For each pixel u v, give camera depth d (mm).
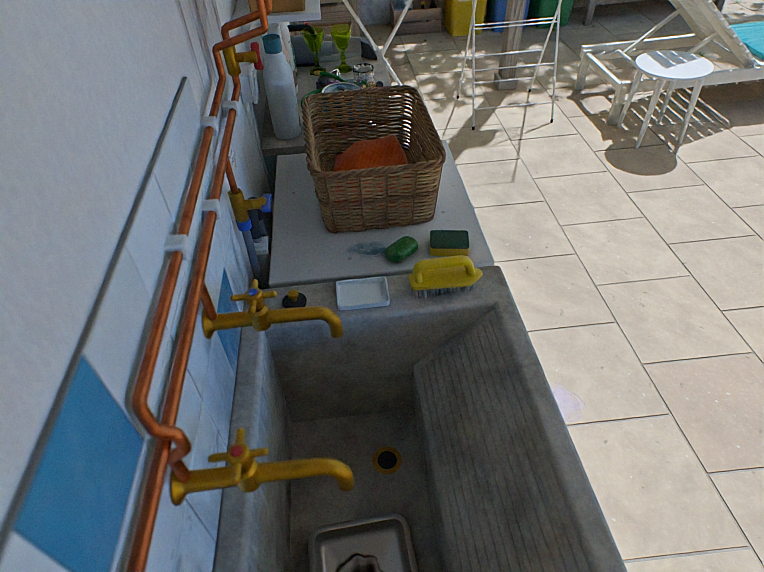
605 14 4895
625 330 2188
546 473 874
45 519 394
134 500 537
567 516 818
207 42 1114
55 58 496
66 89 509
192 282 768
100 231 544
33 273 425
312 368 1212
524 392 973
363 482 1241
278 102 1611
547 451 885
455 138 3388
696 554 1575
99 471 476
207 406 809
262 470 651
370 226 1362
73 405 444
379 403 1345
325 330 1124
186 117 861
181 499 644
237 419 941
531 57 4269
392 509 1194
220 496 831
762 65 3249
